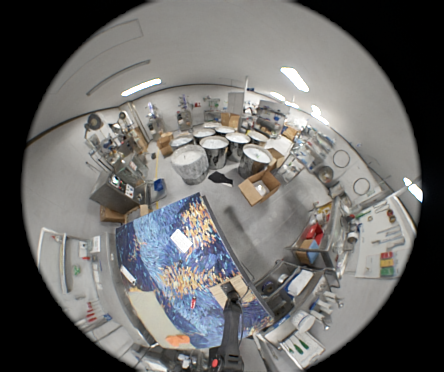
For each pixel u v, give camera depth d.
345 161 0.864
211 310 0.178
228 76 1.323
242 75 1.128
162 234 0.445
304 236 0.914
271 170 2.002
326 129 1.102
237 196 1.568
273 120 2.893
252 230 1.223
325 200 1.506
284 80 0.701
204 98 2.818
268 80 1.044
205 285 0.291
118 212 0.835
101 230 0.462
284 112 2.188
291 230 1.171
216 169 1.923
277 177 1.891
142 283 0.203
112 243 0.326
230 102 2.337
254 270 0.857
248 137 1.818
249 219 1.328
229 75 1.234
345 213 0.450
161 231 0.455
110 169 0.554
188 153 1.515
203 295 0.247
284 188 1.707
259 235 1.173
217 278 0.322
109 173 0.527
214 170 1.924
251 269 0.871
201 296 0.241
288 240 1.074
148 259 0.327
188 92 2.291
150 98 1.644
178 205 0.573
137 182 1.153
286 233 1.151
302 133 0.834
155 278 0.260
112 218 0.684
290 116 4.327
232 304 0.161
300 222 1.238
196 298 0.229
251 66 0.579
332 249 0.274
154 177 1.784
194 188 1.639
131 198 0.897
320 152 1.561
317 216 1.054
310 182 1.885
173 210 0.548
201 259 0.386
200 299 0.227
